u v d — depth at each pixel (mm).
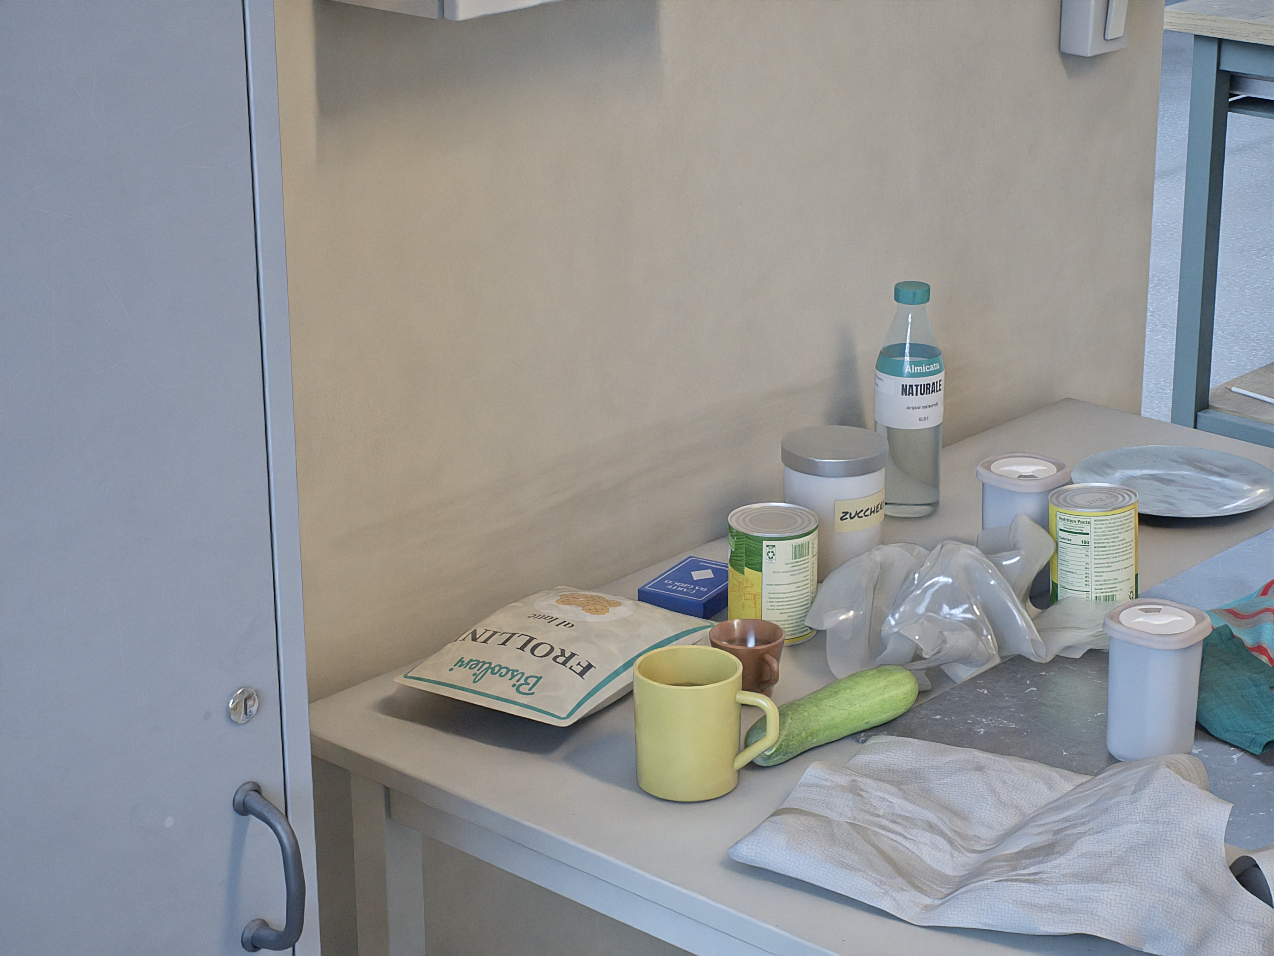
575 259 2444
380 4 2118
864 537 2534
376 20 2214
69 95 1463
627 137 2457
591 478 2525
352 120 2219
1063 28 2895
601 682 2236
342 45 2194
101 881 1602
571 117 2400
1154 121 3072
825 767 2117
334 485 2295
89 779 1578
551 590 2387
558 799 2140
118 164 1496
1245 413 4686
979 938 1936
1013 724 2253
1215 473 2789
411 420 2342
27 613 1519
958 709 2280
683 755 2115
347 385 2280
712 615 2472
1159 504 2715
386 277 2284
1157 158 7221
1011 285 2942
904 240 2788
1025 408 3015
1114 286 3089
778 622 2402
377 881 2316
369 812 2299
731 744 2130
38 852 1563
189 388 1566
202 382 1572
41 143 1457
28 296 1472
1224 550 2614
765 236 2627
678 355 2575
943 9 2749
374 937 2338
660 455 2588
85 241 1491
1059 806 2030
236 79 1541
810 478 2514
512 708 2209
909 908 1967
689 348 2584
